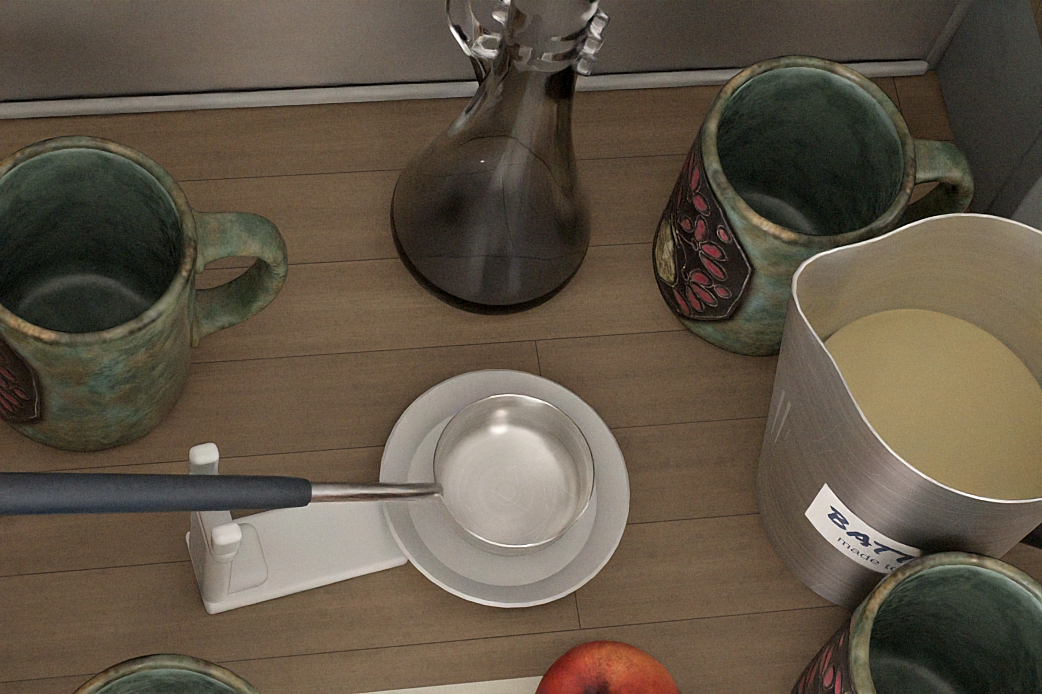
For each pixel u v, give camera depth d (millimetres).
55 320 954
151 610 918
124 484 814
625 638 941
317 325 980
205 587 904
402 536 932
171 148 1006
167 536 932
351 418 965
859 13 1029
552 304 1000
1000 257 895
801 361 865
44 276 958
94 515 931
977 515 838
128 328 846
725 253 933
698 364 998
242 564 916
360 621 928
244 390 963
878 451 833
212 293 945
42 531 925
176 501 829
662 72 1050
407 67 1018
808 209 1023
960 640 917
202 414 956
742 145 993
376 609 931
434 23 988
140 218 915
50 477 795
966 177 952
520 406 951
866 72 1066
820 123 973
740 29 1028
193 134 1010
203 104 1010
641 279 1012
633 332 1000
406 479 951
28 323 841
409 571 940
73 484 799
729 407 992
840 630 874
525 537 946
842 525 893
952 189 967
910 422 917
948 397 924
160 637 914
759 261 922
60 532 926
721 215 917
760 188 1025
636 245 1019
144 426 932
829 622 957
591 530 954
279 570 926
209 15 958
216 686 804
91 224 932
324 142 1018
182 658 796
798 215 1025
